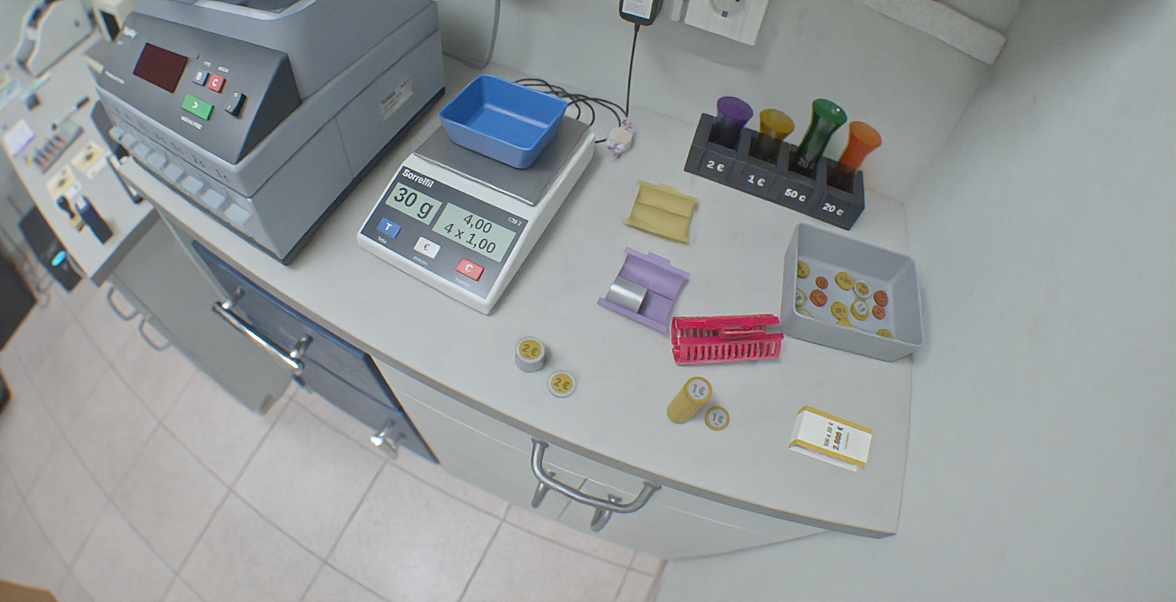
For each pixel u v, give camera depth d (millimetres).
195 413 1109
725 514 460
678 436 386
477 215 483
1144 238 152
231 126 375
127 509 849
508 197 494
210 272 776
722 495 349
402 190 502
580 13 628
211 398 1152
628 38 625
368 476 1084
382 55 506
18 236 1288
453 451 769
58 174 708
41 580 558
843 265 503
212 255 684
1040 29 313
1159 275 131
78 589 607
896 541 298
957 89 459
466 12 698
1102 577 79
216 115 381
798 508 335
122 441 985
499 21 687
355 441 1146
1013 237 317
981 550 193
